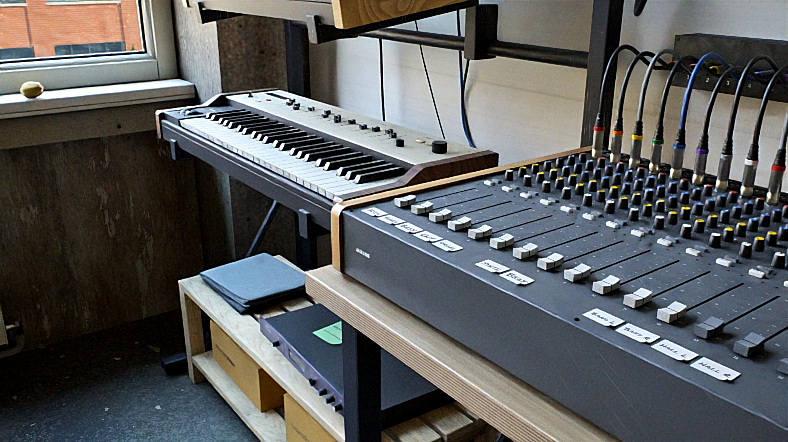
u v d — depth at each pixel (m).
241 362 1.725
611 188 0.806
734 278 0.605
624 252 0.659
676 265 0.631
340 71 1.975
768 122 1.048
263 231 2.053
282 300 1.761
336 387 1.332
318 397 1.377
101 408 1.851
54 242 2.086
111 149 2.108
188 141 1.541
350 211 0.766
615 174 0.855
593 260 0.641
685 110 0.848
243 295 1.713
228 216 2.120
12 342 2.095
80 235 2.125
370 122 1.460
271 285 1.775
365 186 1.127
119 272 2.227
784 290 0.583
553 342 0.549
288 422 1.554
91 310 2.208
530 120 1.433
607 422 0.521
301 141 1.358
